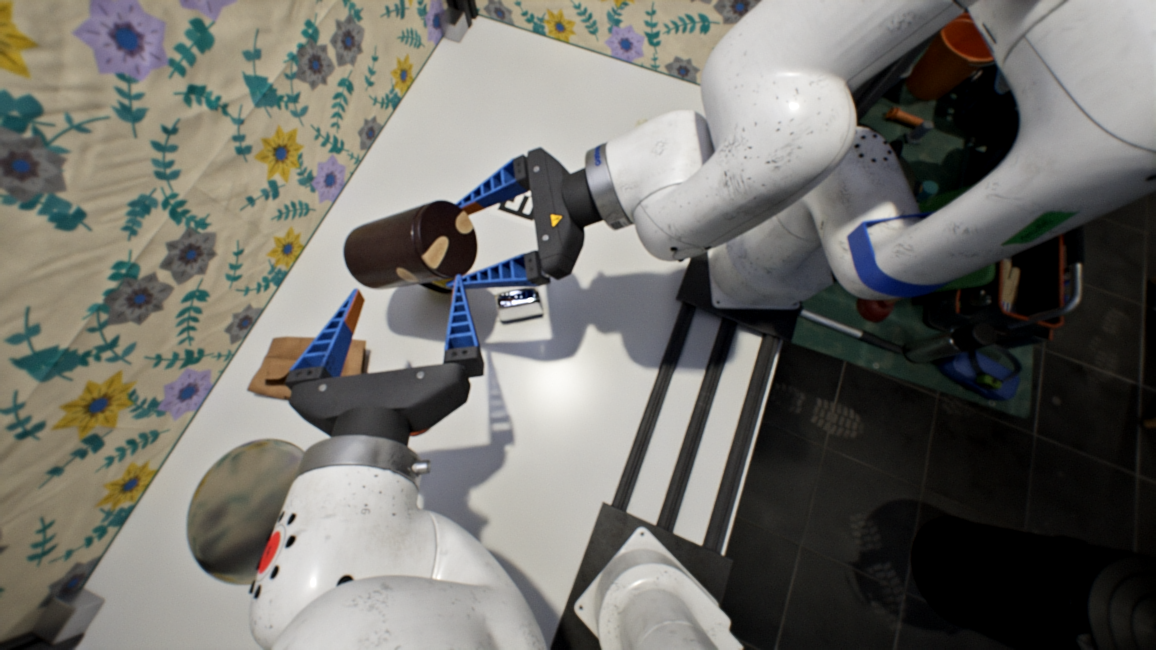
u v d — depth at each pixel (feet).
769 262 1.817
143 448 1.860
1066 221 0.810
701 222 1.011
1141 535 4.214
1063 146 0.716
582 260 2.284
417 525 0.872
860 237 1.219
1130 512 4.276
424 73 2.662
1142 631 2.701
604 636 1.497
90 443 1.646
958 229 0.922
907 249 1.055
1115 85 0.649
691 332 2.165
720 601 1.740
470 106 2.586
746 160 0.873
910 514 4.275
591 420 2.038
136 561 1.865
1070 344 4.784
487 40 2.740
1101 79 0.661
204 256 1.795
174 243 1.662
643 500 1.933
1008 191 0.809
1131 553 2.901
